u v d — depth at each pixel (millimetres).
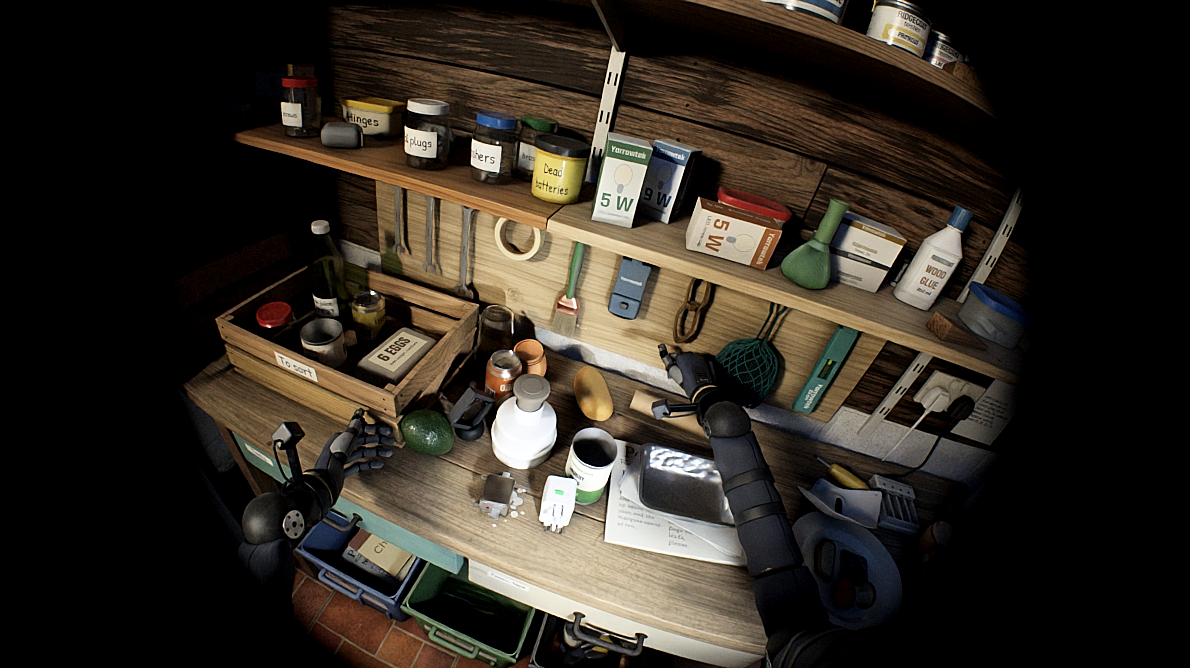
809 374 803
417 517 553
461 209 830
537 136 568
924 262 534
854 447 882
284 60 718
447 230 864
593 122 695
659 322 837
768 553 442
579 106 688
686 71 619
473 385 780
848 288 561
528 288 882
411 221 878
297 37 746
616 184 535
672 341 851
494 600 1142
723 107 630
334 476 466
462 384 795
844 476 755
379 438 602
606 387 811
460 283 889
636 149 511
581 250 770
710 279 512
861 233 532
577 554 561
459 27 669
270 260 807
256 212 1029
